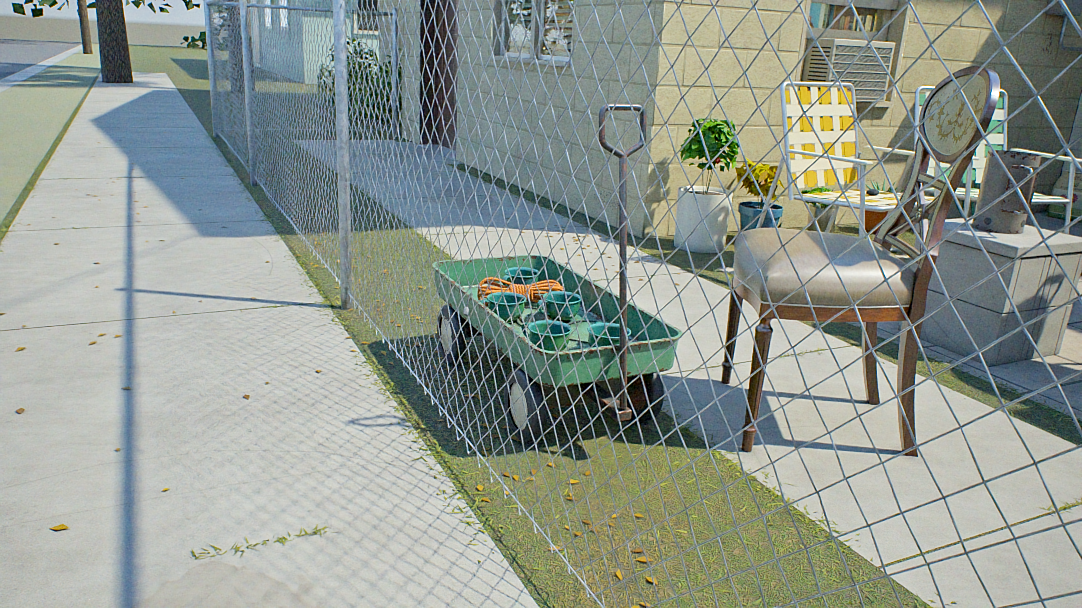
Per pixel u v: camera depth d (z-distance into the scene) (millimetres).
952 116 2028
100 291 3048
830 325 3097
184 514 1684
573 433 2126
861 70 4568
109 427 2029
